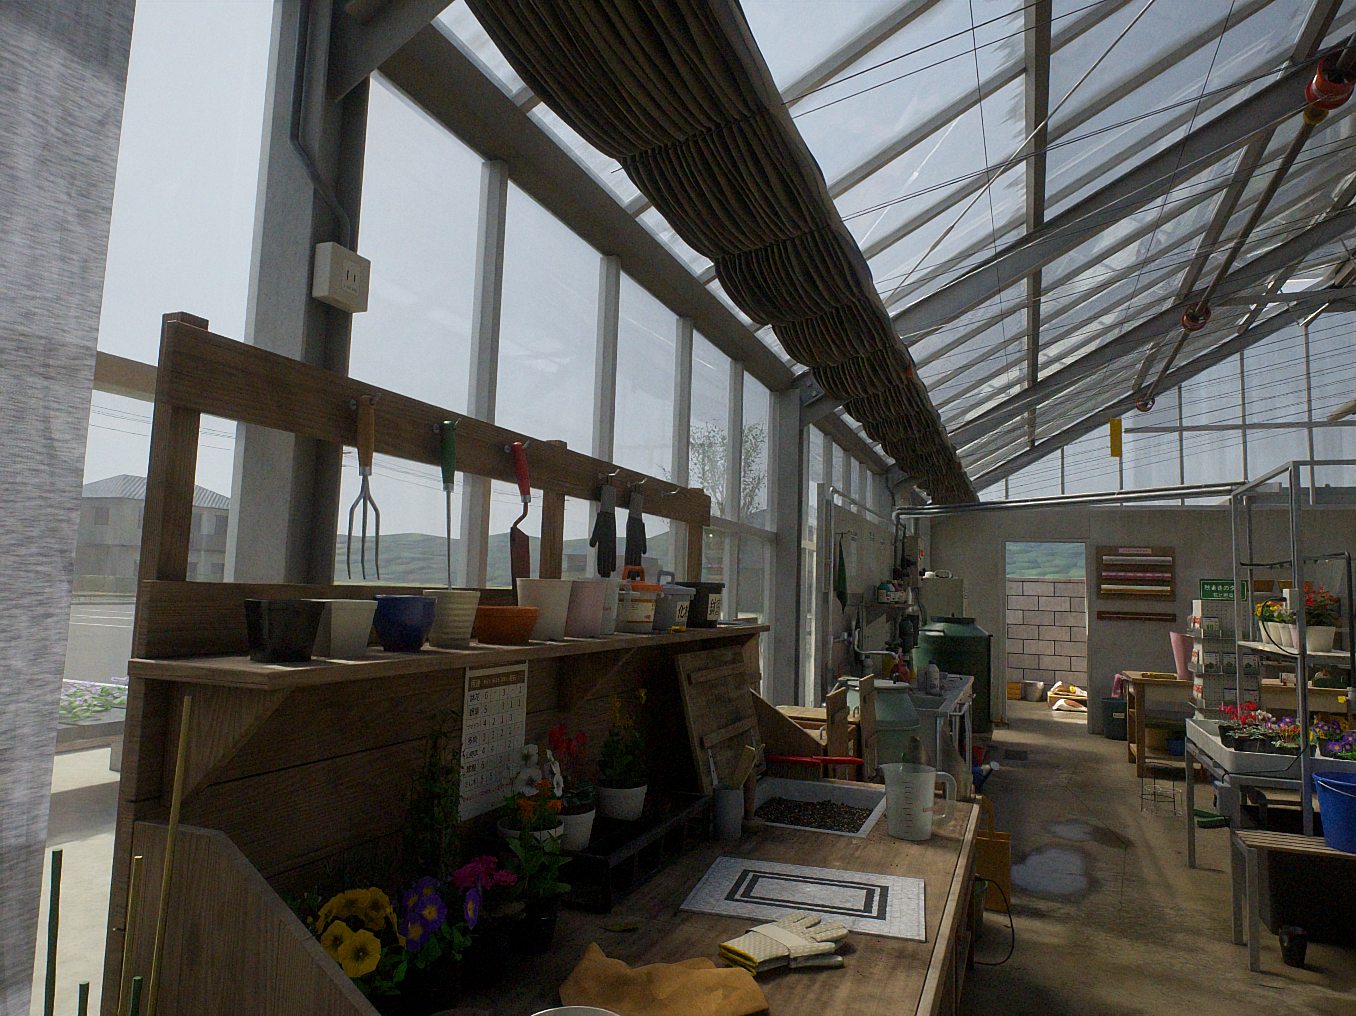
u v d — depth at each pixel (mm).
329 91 1400
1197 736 4214
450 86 1714
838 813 2327
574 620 1691
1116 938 3477
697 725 2152
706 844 1856
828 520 4472
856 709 3608
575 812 1734
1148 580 8821
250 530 1292
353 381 1311
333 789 1262
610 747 1885
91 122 700
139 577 1042
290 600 1086
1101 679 8902
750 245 2385
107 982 994
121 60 721
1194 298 6263
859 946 1340
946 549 9601
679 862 1728
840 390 3901
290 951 877
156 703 1005
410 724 1420
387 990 963
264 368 1158
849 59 2336
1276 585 8422
